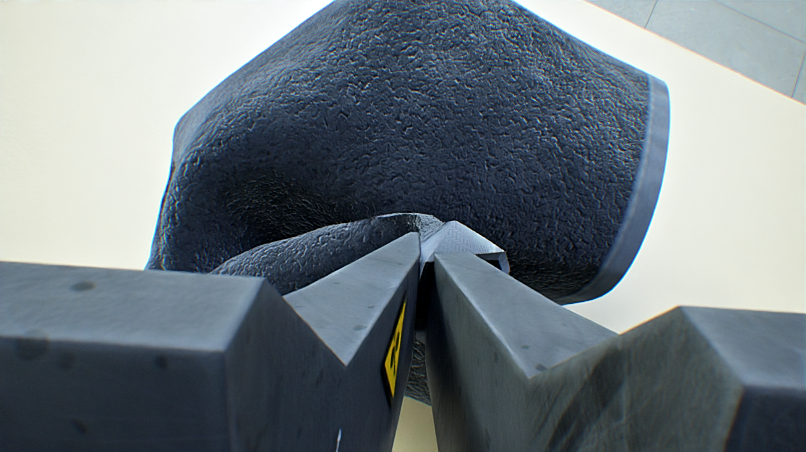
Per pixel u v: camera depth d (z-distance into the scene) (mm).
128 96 188
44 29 192
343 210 119
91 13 196
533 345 54
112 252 172
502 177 115
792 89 1142
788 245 195
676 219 194
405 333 81
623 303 183
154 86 190
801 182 203
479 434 61
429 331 90
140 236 175
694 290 187
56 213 174
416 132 114
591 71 129
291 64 122
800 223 198
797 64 1161
